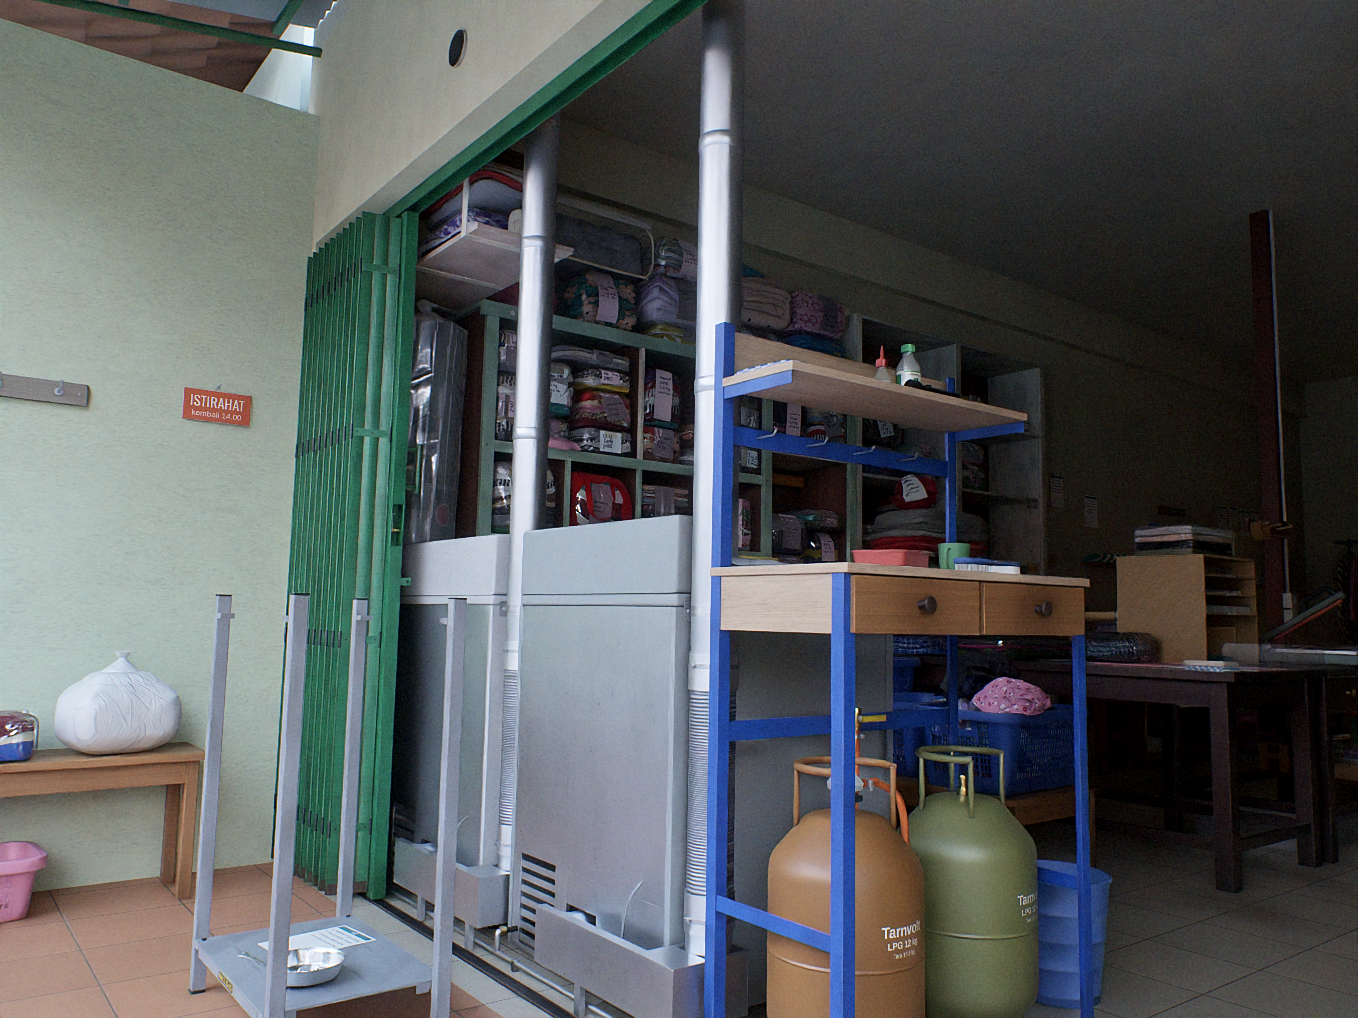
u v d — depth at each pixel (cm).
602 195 451.8
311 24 392.7
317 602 330.8
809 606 186.5
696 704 212.5
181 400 346.4
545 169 292.6
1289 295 659.4
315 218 377.3
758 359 220.2
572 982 243.4
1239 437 824.7
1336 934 293.8
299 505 353.4
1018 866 209.2
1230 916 309.9
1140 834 363.6
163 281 345.8
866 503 547.1
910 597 188.8
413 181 319.1
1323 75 396.5
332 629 320.9
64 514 323.1
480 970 249.3
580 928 223.9
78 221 331.6
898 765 385.8
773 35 376.7
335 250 343.5
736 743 226.9
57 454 323.2
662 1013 199.0
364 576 315.3
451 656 214.3
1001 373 608.8
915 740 381.2
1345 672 394.5
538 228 290.2
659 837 217.6
